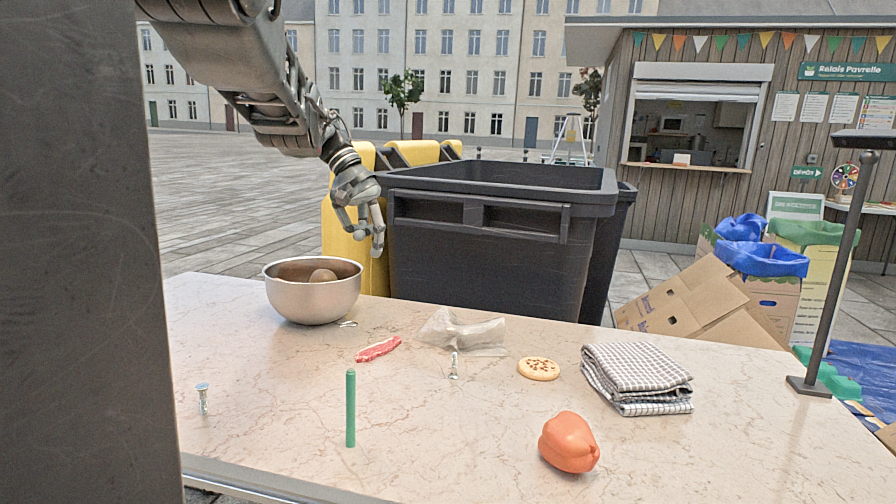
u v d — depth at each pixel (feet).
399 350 3.505
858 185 2.886
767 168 17.084
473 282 5.207
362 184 2.967
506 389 3.046
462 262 5.183
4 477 0.525
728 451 2.542
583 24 17.111
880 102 15.849
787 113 16.547
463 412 2.775
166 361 0.740
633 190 8.657
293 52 1.754
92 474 0.633
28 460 0.549
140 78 0.644
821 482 2.342
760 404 3.018
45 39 0.521
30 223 0.525
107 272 0.624
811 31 15.868
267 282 3.718
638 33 17.085
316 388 2.950
